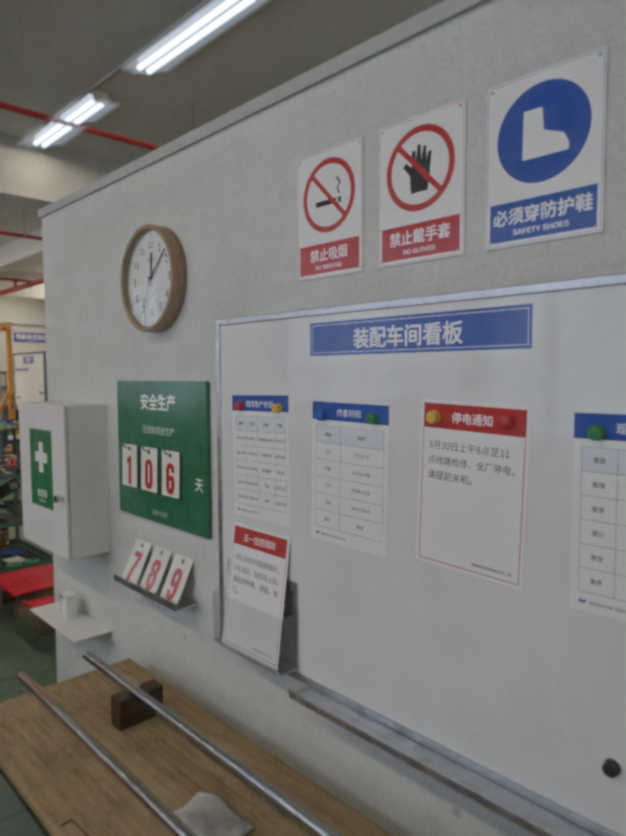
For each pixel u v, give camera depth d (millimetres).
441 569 1109
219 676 1663
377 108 1181
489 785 1041
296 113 1341
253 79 4355
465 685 1085
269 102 1387
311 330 1317
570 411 927
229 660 1625
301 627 1389
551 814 972
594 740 926
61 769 1380
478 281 1045
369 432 1214
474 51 1029
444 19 1057
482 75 1020
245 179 1477
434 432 1104
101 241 2029
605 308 884
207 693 1709
